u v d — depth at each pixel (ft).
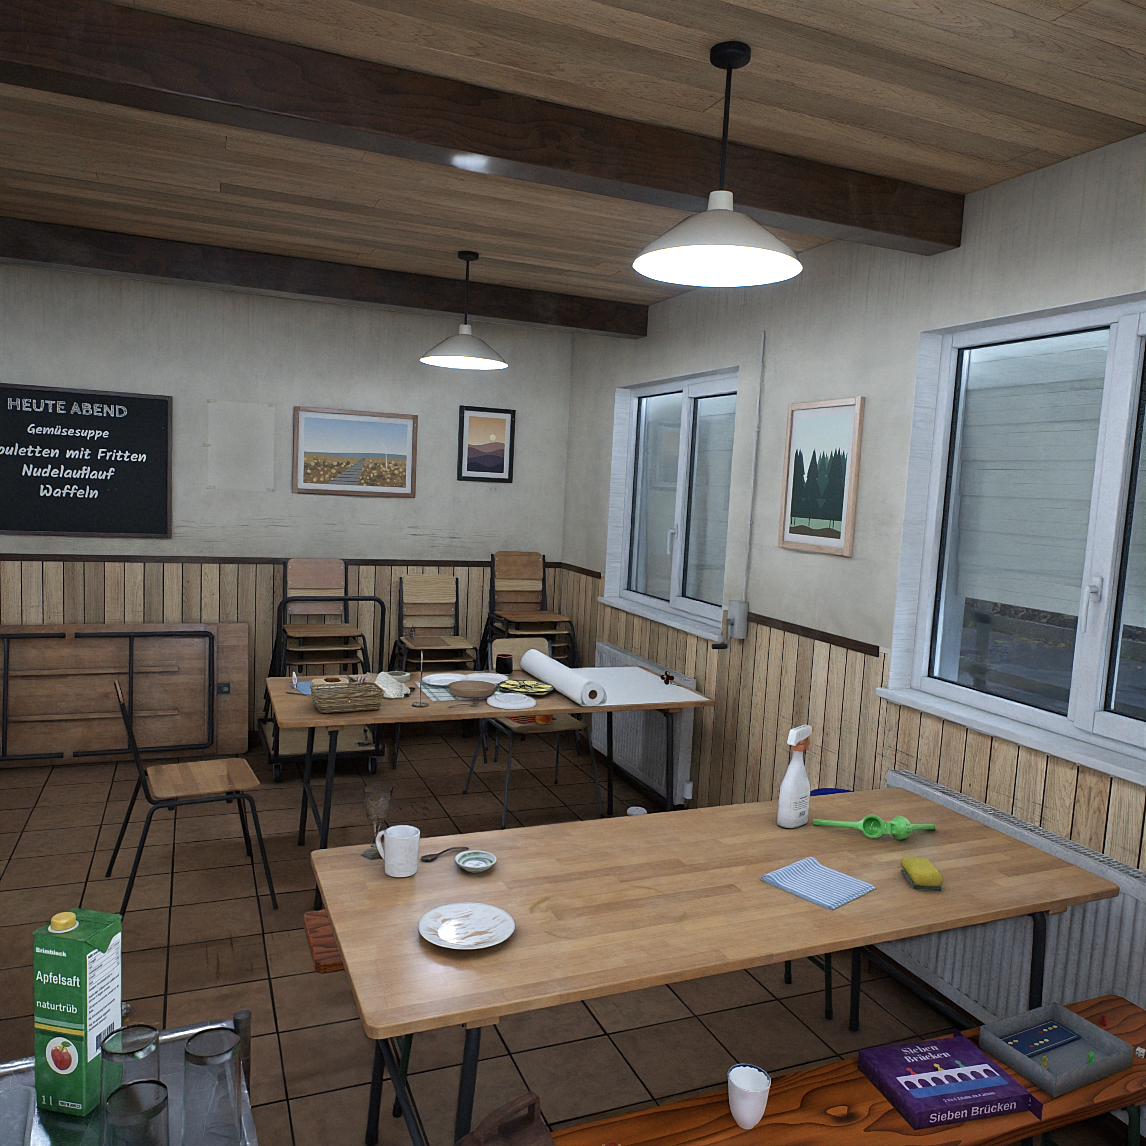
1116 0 5.685
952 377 10.027
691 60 6.769
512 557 18.780
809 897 6.643
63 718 15.922
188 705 16.797
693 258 7.156
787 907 6.504
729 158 8.319
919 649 10.382
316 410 17.304
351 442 17.652
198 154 9.369
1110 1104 6.000
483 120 7.429
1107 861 7.666
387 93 7.121
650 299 15.401
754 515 12.909
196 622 16.997
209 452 16.745
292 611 17.043
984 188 9.212
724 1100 5.789
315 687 12.276
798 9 5.982
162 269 12.998
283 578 16.936
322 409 17.344
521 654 15.591
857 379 10.922
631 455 17.313
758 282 7.198
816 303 11.652
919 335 9.994
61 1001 3.531
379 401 17.811
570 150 7.738
